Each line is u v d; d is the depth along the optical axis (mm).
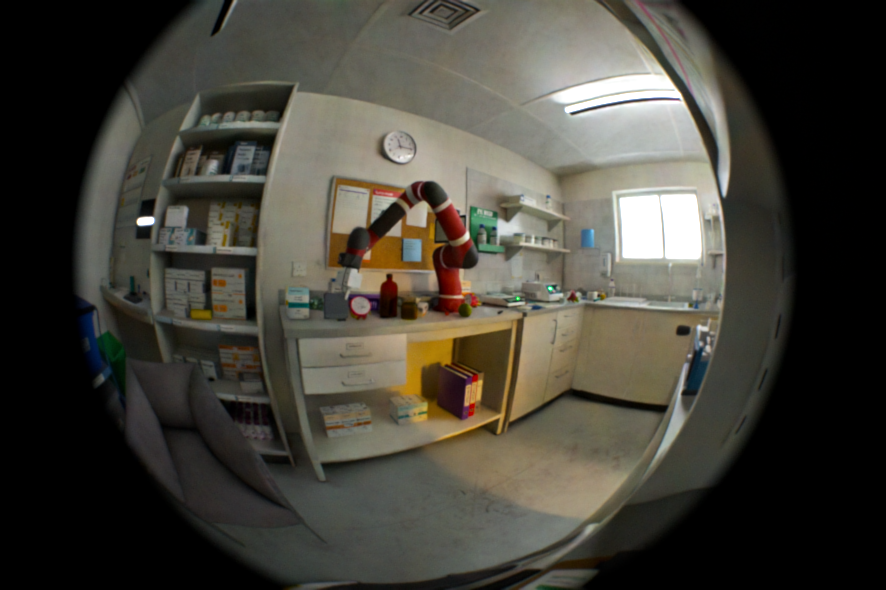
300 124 1404
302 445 1243
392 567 249
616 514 62
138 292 610
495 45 985
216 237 887
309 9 534
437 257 1549
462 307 1409
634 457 829
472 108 1732
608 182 2407
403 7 693
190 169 754
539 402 1812
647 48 84
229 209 1030
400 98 1622
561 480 936
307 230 1491
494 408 1703
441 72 1304
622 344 1739
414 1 647
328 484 917
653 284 1955
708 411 51
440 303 1624
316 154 1490
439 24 836
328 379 989
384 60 1164
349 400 1621
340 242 1598
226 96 824
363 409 1336
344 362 1031
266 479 347
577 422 1603
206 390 525
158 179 755
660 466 75
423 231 1914
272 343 1360
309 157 1466
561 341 1913
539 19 667
